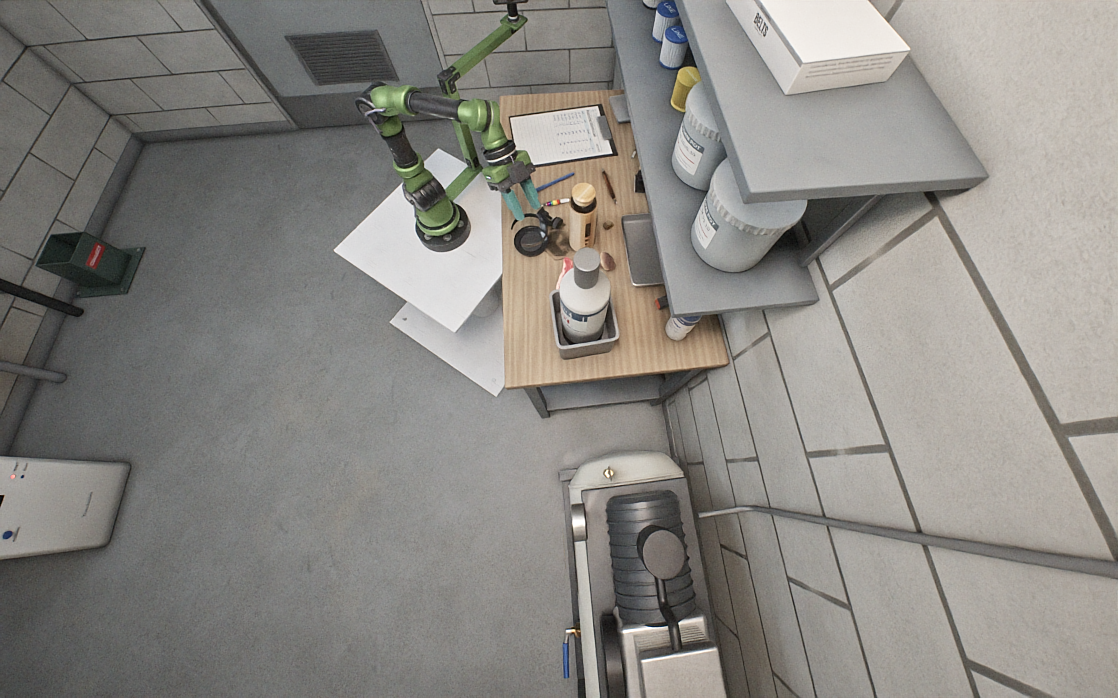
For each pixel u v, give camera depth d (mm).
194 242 2136
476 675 1412
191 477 1651
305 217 2225
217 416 1761
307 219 2220
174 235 2151
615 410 1833
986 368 405
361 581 1522
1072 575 335
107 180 2190
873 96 429
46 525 1332
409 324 1964
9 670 1335
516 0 1078
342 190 2311
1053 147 332
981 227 400
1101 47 293
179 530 1566
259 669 1390
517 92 2446
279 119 2410
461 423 1788
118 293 1985
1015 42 352
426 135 2509
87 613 1429
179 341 1900
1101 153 300
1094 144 304
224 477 1657
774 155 387
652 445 1773
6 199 1727
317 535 1582
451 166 1537
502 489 1680
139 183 2294
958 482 443
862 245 566
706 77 443
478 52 1143
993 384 399
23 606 1423
